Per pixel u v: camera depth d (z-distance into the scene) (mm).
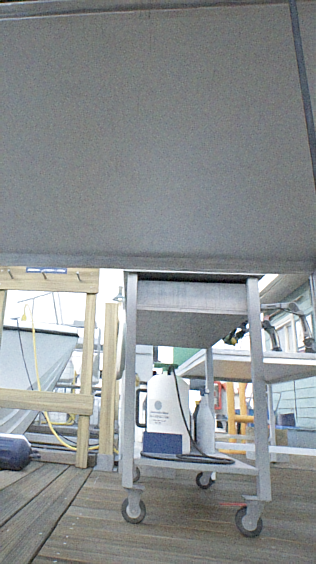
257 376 1403
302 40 548
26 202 1060
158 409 1741
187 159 829
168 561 1014
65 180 941
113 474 2373
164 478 2371
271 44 558
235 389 9657
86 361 2726
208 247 1247
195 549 1120
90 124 750
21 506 1457
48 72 641
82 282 2887
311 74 600
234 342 3278
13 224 1199
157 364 1968
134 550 1078
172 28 549
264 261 1308
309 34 539
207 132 746
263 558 1097
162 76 631
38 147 829
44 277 2900
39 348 4079
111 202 1024
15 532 1149
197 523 1403
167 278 1614
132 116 721
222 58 589
